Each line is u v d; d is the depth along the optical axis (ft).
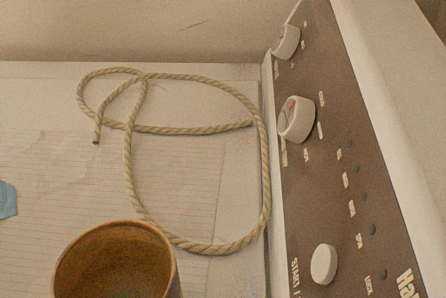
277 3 2.254
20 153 1.663
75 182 1.552
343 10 1.498
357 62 1.270
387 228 0.895
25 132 1.756
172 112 1.855
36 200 1.487
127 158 1.607
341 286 0.959
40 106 1.889
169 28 2.346
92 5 2.281
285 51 1.757
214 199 1.493
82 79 2.000
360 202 1.011
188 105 1.892
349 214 1.032
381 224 0.917
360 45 1.305
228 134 1.748
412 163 0.925
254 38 2.370
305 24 1.763
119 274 1.210
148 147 1.688
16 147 1.688
